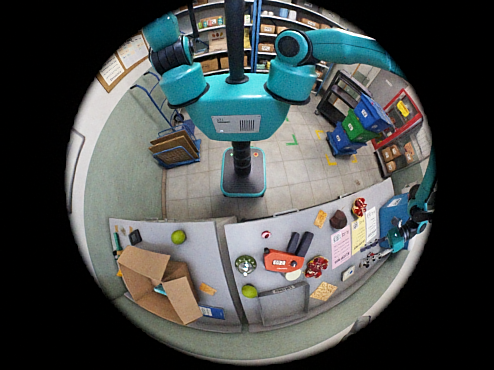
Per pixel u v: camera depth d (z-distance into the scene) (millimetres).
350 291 265
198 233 407
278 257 353
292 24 570
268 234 393
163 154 1149
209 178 1393
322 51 100
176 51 110
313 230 422
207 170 1420
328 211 445
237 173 1138
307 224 430
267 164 1465
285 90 248
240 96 279
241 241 407
